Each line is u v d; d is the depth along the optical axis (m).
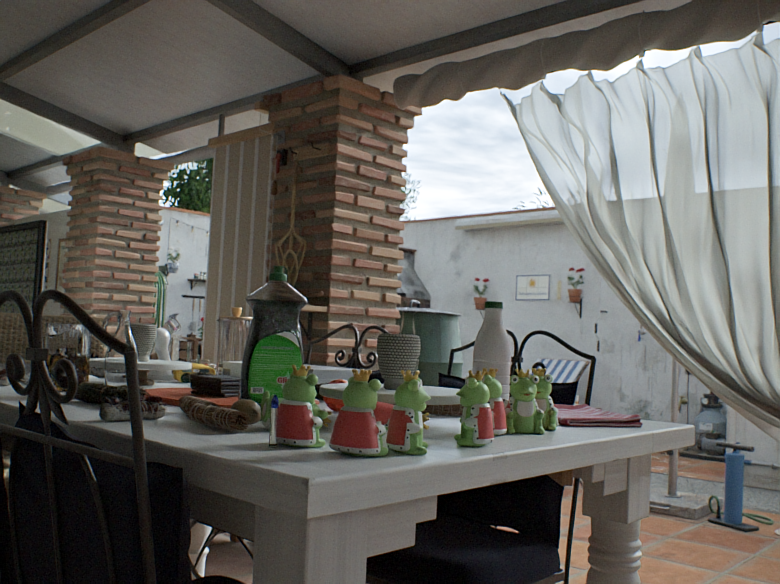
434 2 2.868
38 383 0.977
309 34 3.261
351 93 3.184
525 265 8.423
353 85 3.159
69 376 0.906
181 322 9.521
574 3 2.682
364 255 3.278
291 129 3.385
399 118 3.399
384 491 0.879
